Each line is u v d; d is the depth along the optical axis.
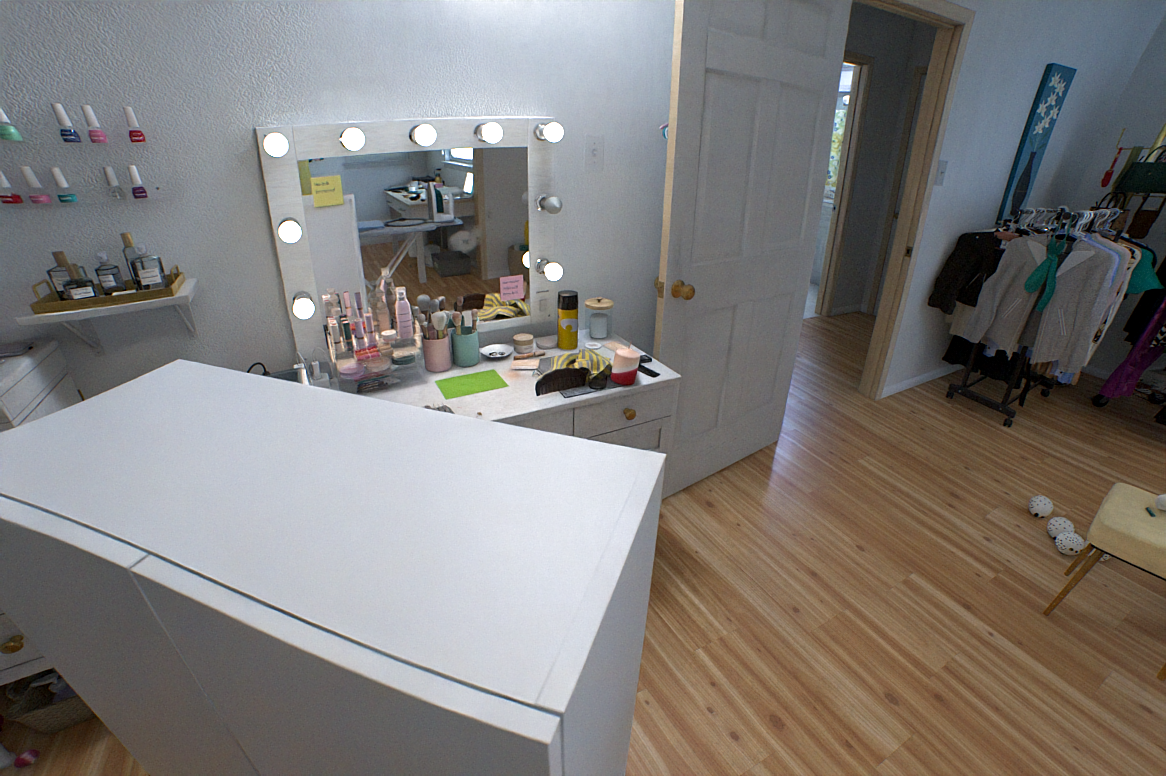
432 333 1.595
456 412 1.373
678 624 1.721
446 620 0.343
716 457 2.413
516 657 0.320
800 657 1.595
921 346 3.205
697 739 1.364
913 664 1.550
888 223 4.268
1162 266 3.056
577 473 0.493
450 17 1.274
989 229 2.787
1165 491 2.365
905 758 1.289
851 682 1.506
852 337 4.119
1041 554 1.971
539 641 0.332
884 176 4.157
